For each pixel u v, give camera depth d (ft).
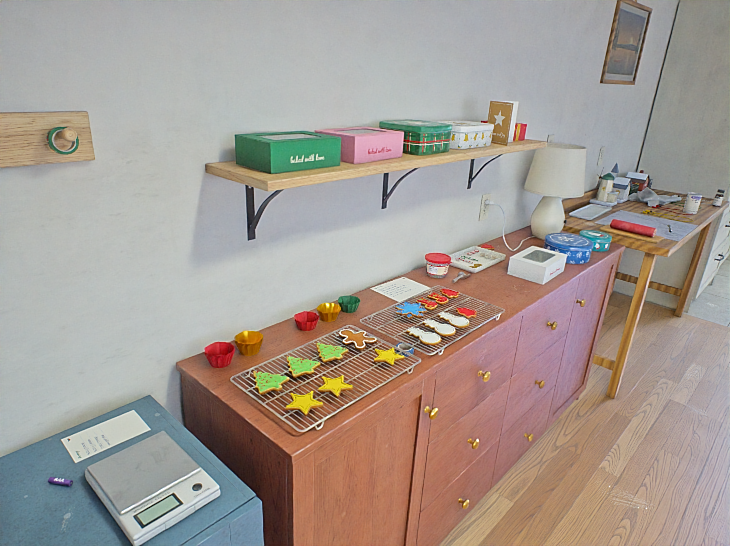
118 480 2.984
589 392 8.862
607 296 7.799
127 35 3.154
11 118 2.795
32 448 3.355
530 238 7.657
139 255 3.631
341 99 4.610
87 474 3.058
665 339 10.856
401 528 4.785
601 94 9.171
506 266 6.467
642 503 6.567
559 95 7.910
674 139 11.479
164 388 4.119
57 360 3.422
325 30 4.254
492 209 7.382
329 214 4.931
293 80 4.164
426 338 4.410
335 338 4.524
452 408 4.776
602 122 9.619
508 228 7.961
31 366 3.311
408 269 6.227
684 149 11.395
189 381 4.021
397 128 4.694
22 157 2.886
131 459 3.145
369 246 5.533
